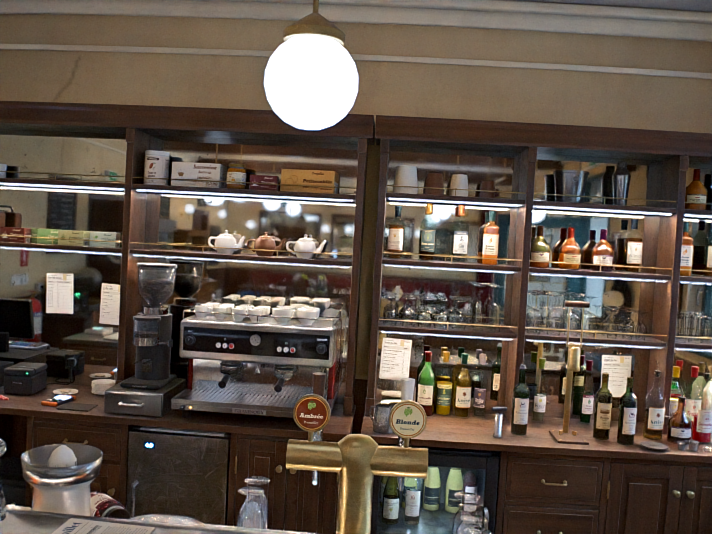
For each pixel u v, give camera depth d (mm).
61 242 3472
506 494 3053
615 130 3213
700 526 3017
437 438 3066
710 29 3450
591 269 3419
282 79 1344
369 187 3599
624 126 3522
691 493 2980
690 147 3236
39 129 3602
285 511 3107
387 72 3575
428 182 3424
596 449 3009
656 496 3023
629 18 3458
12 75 3676
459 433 3166
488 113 3555
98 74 3651
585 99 3528
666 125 3511
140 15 3606
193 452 3109
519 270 3336
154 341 3250
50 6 3618
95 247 3439
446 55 3556
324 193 3373
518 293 3375
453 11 3513
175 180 3442
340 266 3389
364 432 3101
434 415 3478
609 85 3519
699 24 3452
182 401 3129
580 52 3521
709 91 3494
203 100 3628
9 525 1504
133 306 3529
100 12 3606
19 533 1468
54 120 3398
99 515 1904
